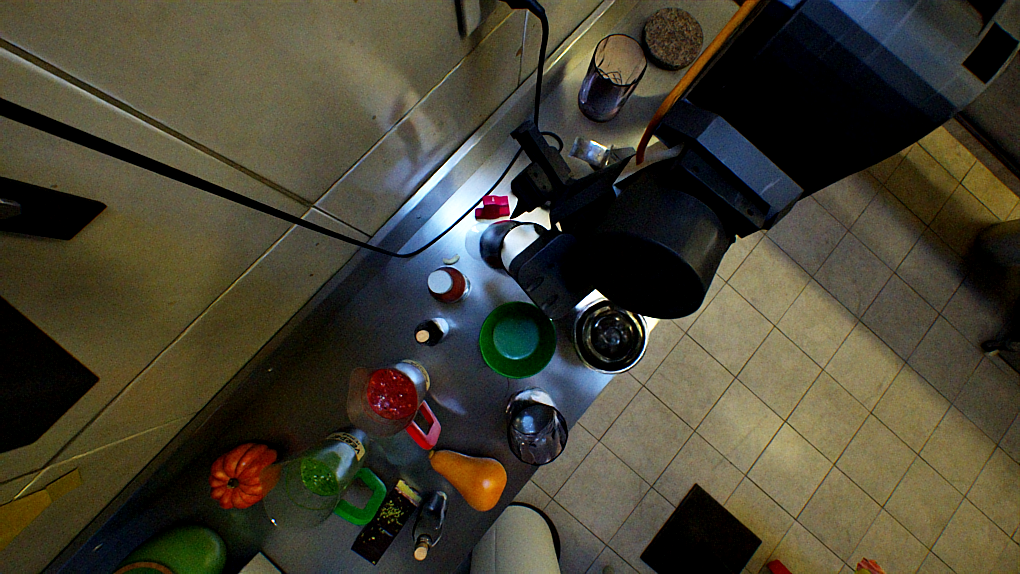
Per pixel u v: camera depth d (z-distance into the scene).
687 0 0.580
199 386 0.360
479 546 1.222
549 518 1.388
